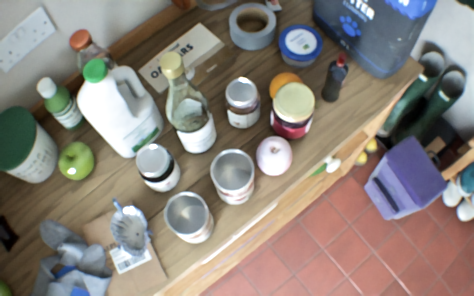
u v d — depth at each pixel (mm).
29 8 619
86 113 645
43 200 797
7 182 816
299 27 860
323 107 840
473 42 1256
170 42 918
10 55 660
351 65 874
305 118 709
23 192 805
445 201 1577
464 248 1520
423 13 629
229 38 913
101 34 830
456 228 1555
